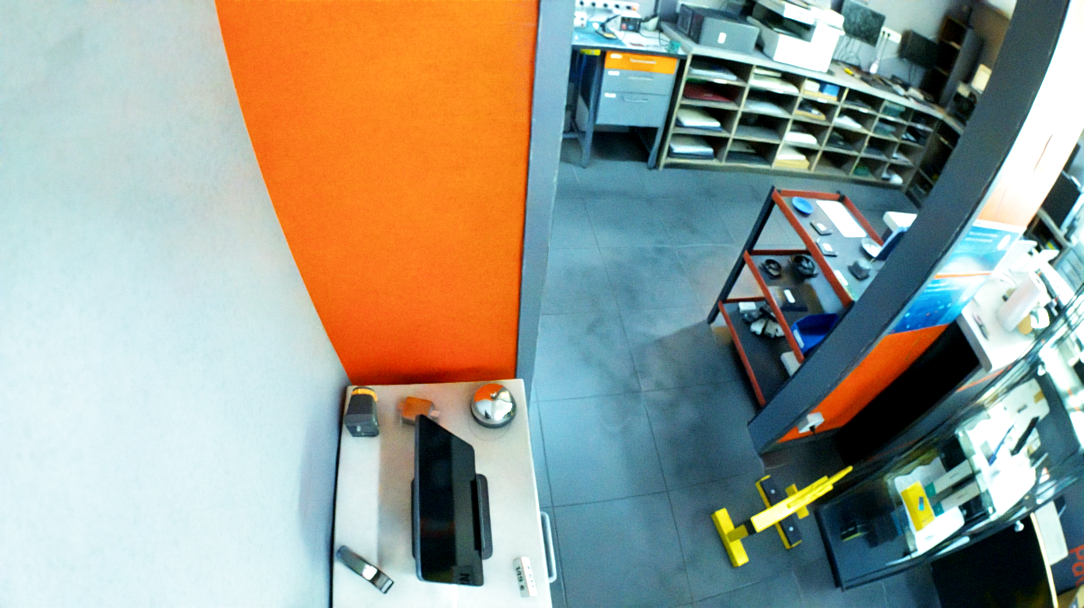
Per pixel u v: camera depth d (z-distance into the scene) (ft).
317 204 1.813
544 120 1.625
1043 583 1.811
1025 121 1.586
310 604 1.622
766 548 4.581
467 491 2.170
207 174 1.220
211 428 1.181
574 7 1.326
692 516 4.919
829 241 4.541
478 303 2.434
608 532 4.790
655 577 4.411
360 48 1.343
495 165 1.796
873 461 5.131
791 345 4.798
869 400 4.892
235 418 1.350
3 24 0.283
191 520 0.961
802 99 10.057
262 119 1.465
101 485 0.632
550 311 7.005
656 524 4.858
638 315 7.048
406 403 2.525
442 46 1.389
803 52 7.646
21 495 0.380
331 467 2.308
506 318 2.559
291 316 1.969
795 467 5.327
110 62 0.660
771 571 4.368
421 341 2.637
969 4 7.303
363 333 2.522
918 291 2.915
